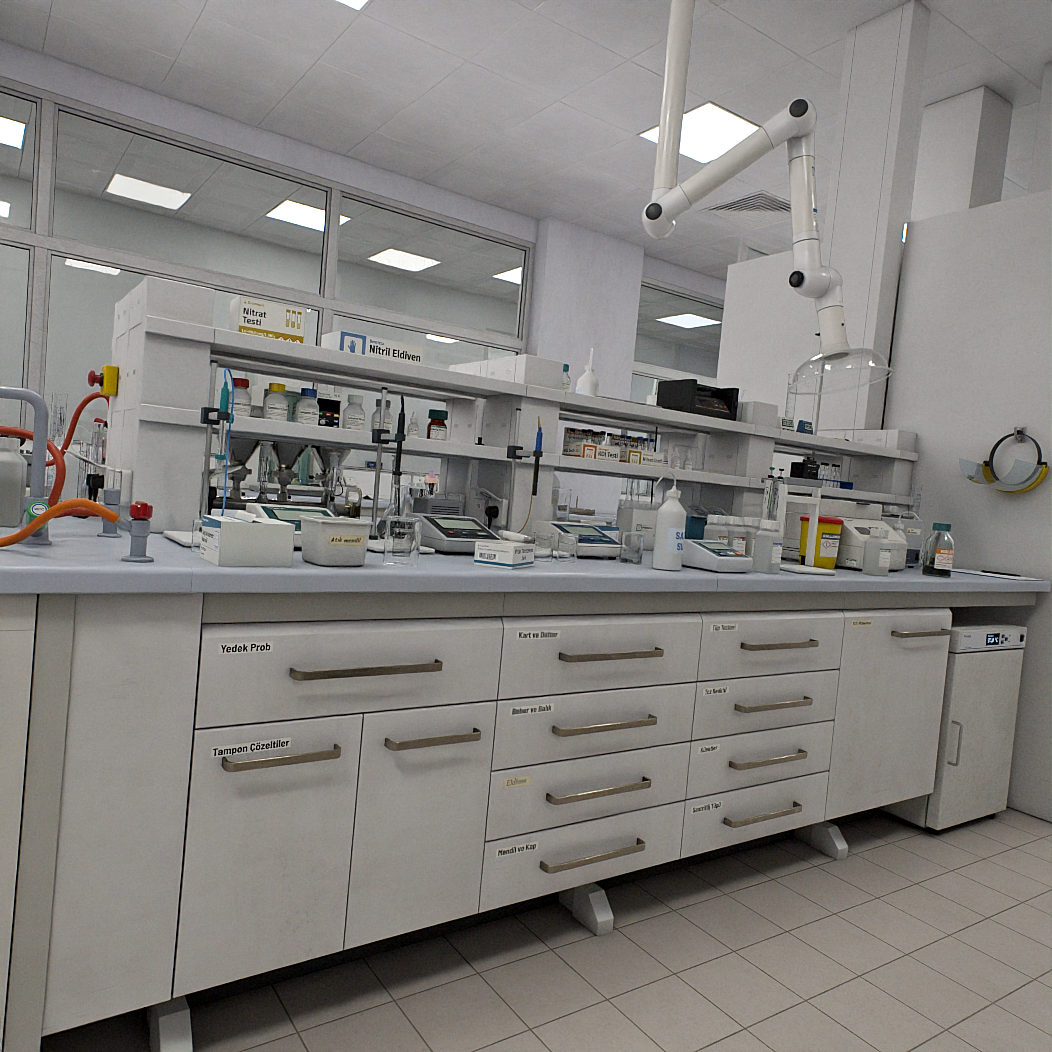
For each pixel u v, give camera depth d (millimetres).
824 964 1928
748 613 2133
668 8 3676
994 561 3216
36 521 1264
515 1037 1575
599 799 1872
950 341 3403
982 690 2841
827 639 2323
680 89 2853
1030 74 3978
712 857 2423
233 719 1376
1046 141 3846
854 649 2403
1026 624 3111
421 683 1578
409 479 6055
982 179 4167
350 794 1512
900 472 3456
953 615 3158
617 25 3839
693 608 2008
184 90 4939
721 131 4814
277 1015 1580
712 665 2054
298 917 1475
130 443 1831
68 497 2523
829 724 2363
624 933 1977
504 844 1727
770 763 2169
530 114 4814
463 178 5914
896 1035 1695
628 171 5520
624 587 1813
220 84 4813
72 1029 1502
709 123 4726
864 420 3552
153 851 1323
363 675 1470
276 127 5338
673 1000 1735
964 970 1965
